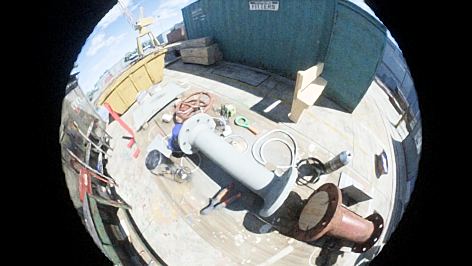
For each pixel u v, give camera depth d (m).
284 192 0.235
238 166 0.330
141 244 0.443
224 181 0.444
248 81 2.227
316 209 0.239
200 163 0.493
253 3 1.189
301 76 0.988
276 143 0.536
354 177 0.379
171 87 0.824
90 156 0.699
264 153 0.510
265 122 0.611
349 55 0.942
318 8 0.644
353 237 0.115
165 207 0.948
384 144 1.136
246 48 2.362
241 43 2.313
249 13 1.476
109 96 1.351
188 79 2.509
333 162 0.363
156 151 0.354
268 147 0.526
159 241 0.663
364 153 1.149
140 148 0.545
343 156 0.309
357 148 1.227
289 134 0.552
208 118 0.447
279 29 1.515
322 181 0.408
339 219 0.175
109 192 0.677
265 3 1.092
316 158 0.457
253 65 2.705
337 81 1.524
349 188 0.297
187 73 2.765
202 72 2.667
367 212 0.225
